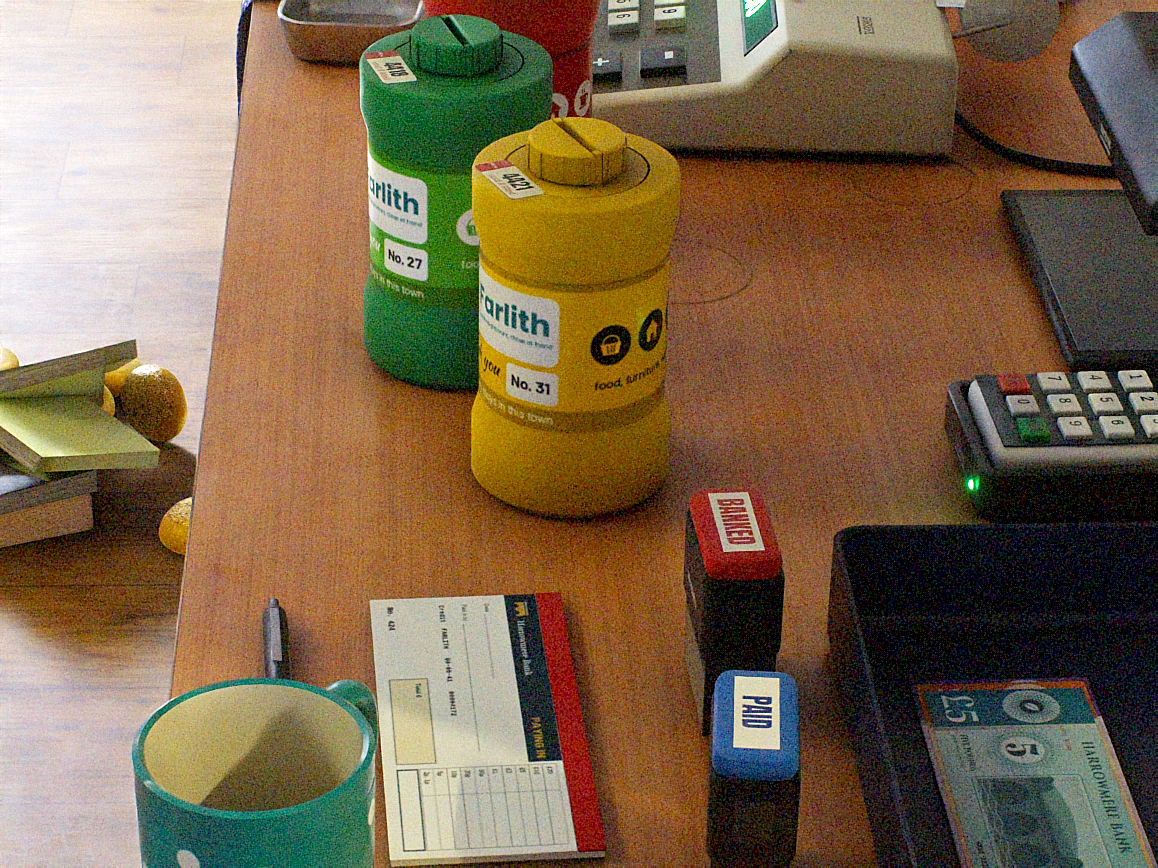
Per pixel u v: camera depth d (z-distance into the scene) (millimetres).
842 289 1537
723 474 1371
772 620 1165
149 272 3277
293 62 1783
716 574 1154
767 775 1040
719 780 1043
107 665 2612
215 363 1453
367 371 1449
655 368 1320
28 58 3795
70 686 2583
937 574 1249
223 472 1363
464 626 1249
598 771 1169
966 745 1177
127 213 3405
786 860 1058
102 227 3372
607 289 1280
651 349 1312
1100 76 1533
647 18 1749
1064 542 1244
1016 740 1181
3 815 2421
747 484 1363
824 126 1659
